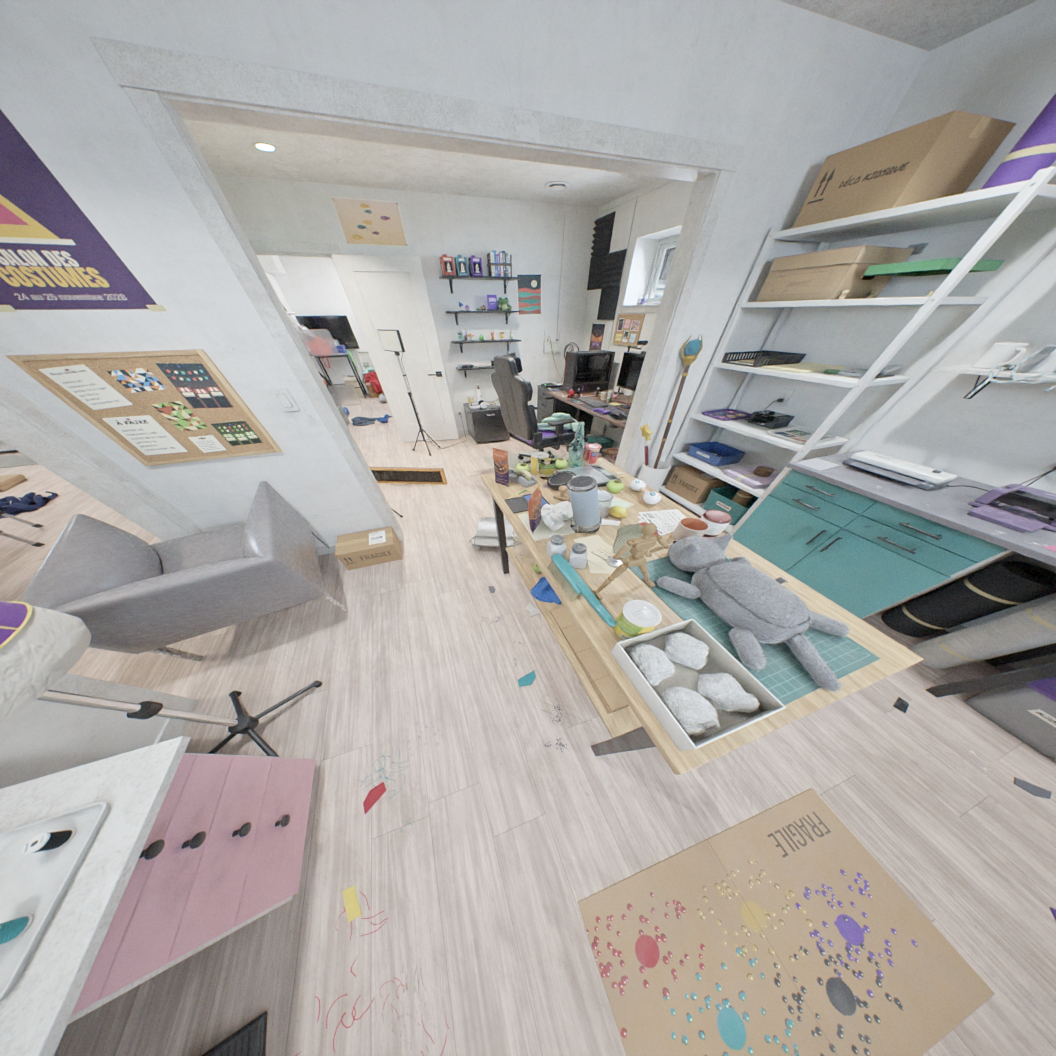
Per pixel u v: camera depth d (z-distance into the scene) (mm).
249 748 1150
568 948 784
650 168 1150
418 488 2852
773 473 1969
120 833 506
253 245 2299
